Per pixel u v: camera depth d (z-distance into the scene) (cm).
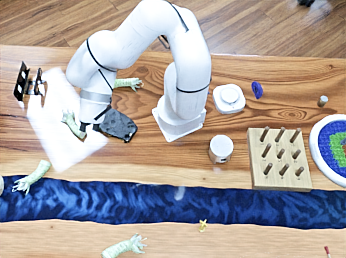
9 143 112.7
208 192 104.3
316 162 108.8
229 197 103.5
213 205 102.1
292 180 103.3
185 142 113.7
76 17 252.2
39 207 101.1
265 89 126.4
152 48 235.8
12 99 122.6
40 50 135.9
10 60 132.8
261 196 103.8
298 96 124.8
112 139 114.0
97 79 85.5
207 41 240.1
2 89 125.0
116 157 110.4
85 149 111.9
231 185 105.6
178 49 76.2
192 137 114.8
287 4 263.1
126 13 255.2
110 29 245.6
